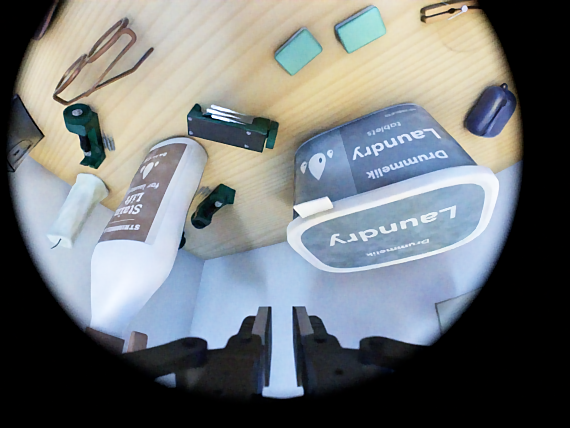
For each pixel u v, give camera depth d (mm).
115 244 179
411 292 286
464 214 178
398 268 318
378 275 328
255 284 446
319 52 192
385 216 181
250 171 322
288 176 325
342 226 195
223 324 423
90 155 301
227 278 497
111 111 262
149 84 236
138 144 298
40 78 231
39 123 280
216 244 495
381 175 183
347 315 316
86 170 345
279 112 252
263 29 194
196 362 62
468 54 191
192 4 182
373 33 177
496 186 149
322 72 218
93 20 190
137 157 315
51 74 228
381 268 332
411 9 173
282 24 190
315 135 272
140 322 382
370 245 219
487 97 205
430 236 205
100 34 199
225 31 197
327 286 363
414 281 293
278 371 310
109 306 151
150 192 219
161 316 421
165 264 186
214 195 346
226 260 535
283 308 380
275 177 328
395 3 171
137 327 372
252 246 491
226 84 232
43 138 301
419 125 200
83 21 190
